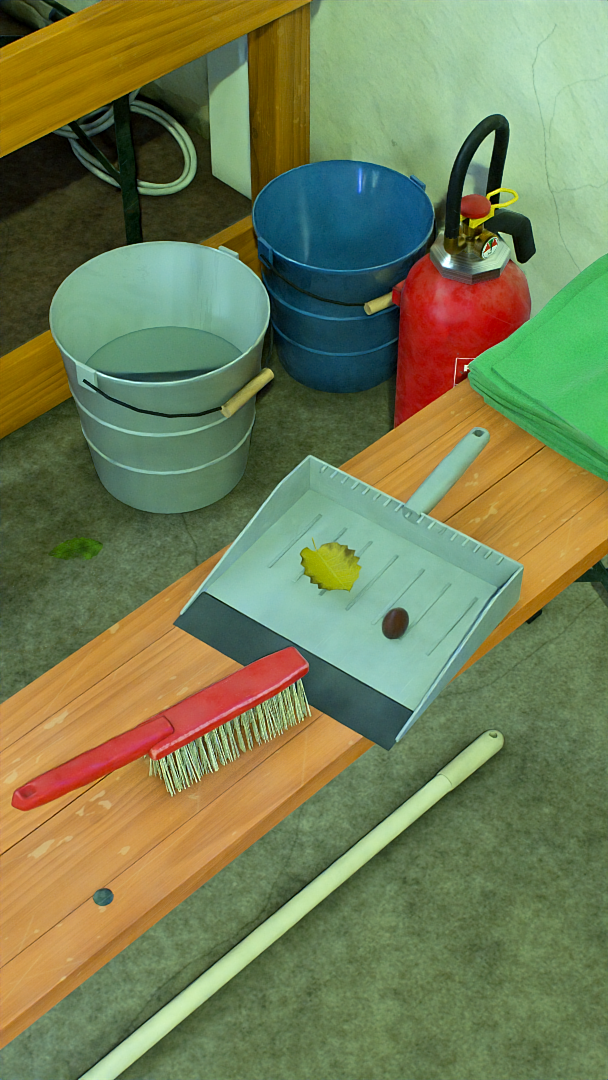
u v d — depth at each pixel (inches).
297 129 99.93
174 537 90.71
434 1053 71.20
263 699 57.89
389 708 59.87
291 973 73.67
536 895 76.25
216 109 107.71
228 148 109.00
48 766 58.51
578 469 68.11
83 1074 70.56
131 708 60.17
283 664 58.49
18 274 105.40
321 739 59.29
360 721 59.70
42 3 121.42
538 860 77.46
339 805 79.44
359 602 63.25
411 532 64.92
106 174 111.49
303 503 66.66
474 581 63.98
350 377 97.11
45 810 57.32
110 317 92.07
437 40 93.29
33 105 83.06
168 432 86.28
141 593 88.10
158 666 61.42
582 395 68.21
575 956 74.22
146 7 84.78
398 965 73.93
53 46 81.88
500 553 62.54
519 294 79.26
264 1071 70.67
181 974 73.63
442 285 78.63
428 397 82.10
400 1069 70.73
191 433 86.64
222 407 85.55
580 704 83.36
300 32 95.42
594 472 67.83
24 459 94.61
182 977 73.54
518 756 81.30
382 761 81.10
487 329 78.62
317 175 96.93
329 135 104.82
